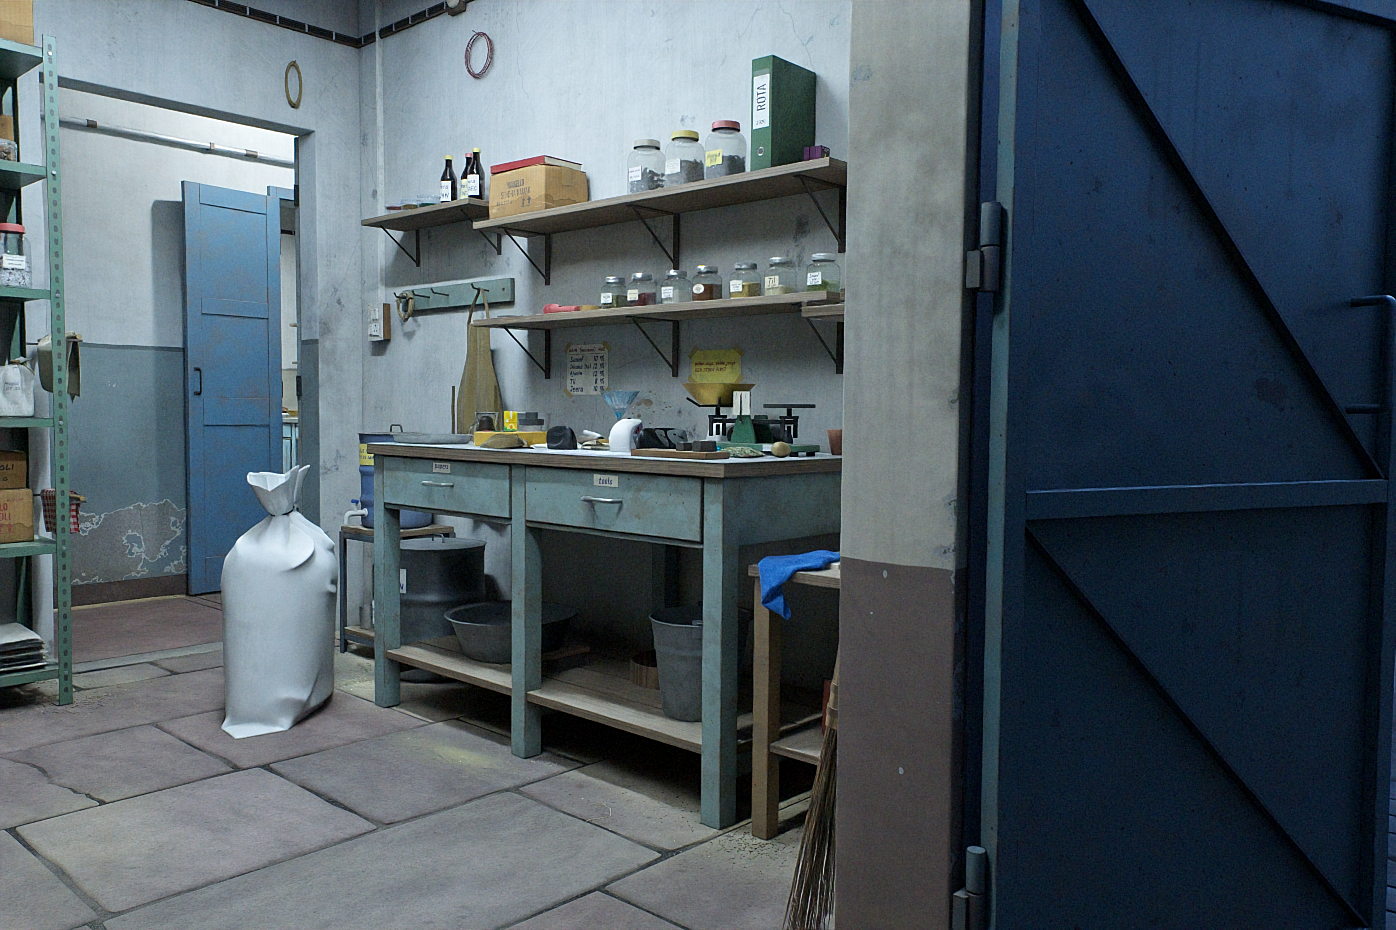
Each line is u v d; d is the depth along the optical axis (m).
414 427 4.415
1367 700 1.907
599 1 3.574
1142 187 1.599
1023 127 1.458
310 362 4.577
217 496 5.519
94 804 2.640
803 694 2.974
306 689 3.298
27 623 3.773
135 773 2.852
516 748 2.998
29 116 3.729
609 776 2.845
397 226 4.272
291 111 4.399
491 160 4.002
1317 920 1.880
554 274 3.779
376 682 3.493
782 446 2.663
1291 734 1.823
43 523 3.811
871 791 1.619
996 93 1.518
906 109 1.539
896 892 1.595
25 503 3.482
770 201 3.110
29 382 3.430
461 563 3.794
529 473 2.913
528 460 2.897
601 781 2.807
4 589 3.735
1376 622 1.891
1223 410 1.706
